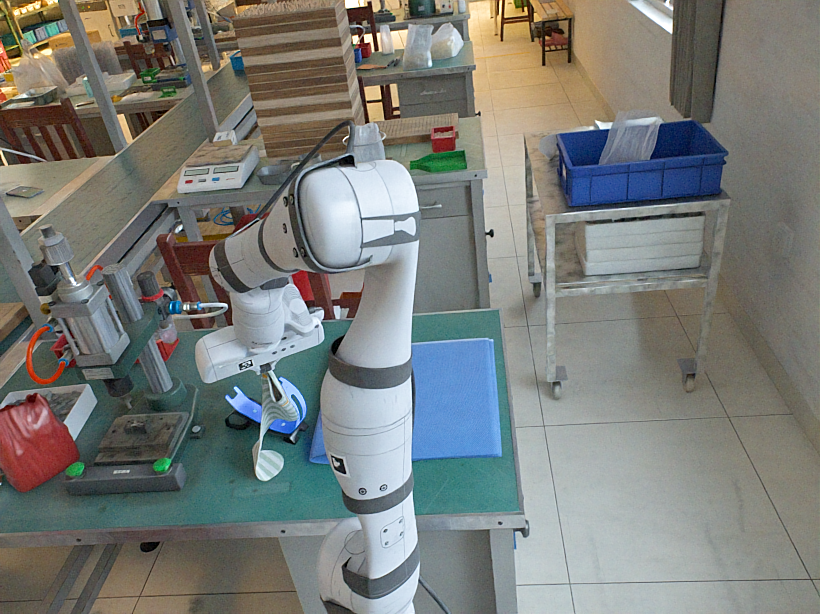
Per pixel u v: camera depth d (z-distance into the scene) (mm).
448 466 1154
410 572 731
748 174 2397
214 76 4018
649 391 2349
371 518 673
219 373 1021
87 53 2769
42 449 1213
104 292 1110
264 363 1062
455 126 2603
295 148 2524
